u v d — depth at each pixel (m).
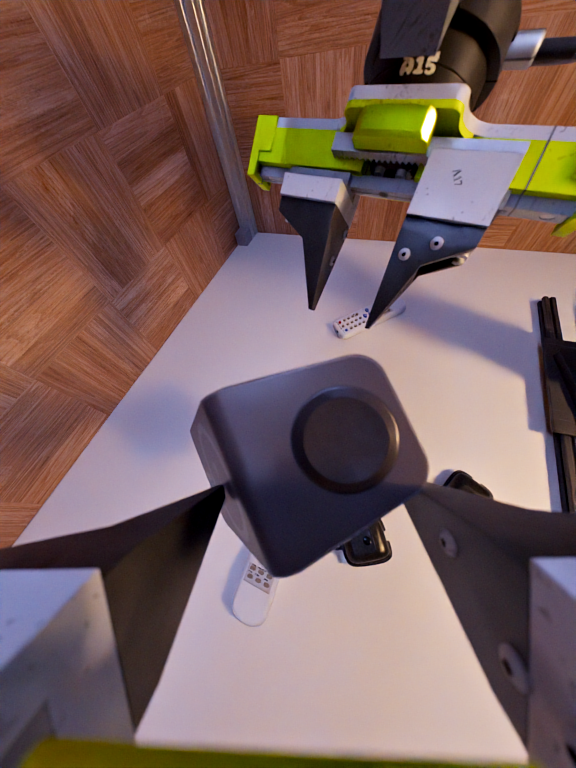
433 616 0.296
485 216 0.110
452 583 0.061
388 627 0.297
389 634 0.293
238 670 0.296
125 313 0.491
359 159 0.134
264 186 0.176
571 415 0.362
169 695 0.294
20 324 0.351
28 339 0.363
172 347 0.589
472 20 0.096
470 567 0.053
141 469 0.444
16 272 0.334
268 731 0.269
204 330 0.602
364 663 0.284
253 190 0.691
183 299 0.623
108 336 0.471
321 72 0.464
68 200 0.366
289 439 0.079
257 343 0.556
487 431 0.392
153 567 0.058
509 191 0.112
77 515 0.419
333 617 0.308
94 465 0.461
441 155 0.112
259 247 0.752
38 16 0.297
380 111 0.110
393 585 0.315
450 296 0.544
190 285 0.634
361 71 0.446
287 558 0.076
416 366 0.469
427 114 0.103
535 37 0.105
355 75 0.452
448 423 0.407
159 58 0.432
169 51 0.445
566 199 0.108
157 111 0.452
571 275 0.525
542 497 0.339
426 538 0.074
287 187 0.146
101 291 0.440
